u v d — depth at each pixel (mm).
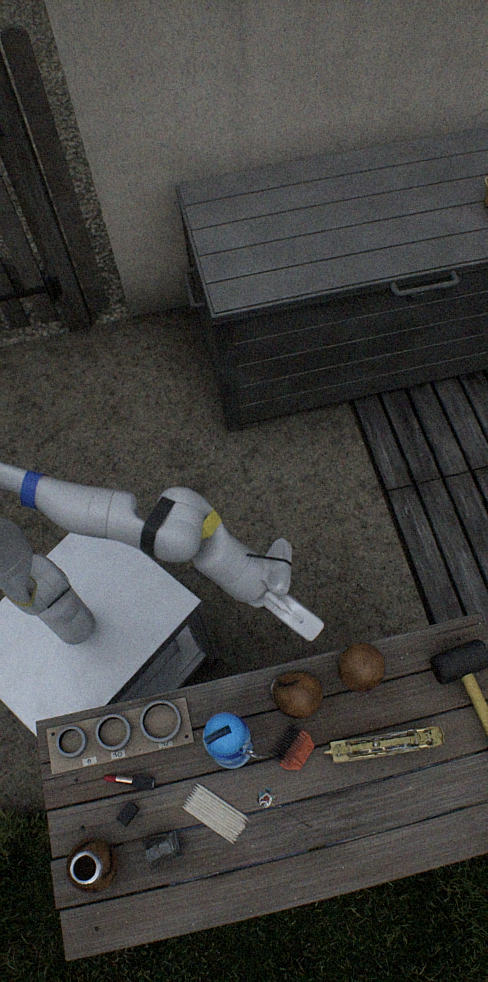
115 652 1583
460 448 2400
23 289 2510
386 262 1966
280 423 2472
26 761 1976
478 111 2260
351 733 1284
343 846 1193
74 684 1552
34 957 1740
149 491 2373
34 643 1602
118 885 1181
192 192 2148
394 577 2183
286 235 2036
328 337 2130
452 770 1242
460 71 2116
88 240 2389
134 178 2202
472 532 2232
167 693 1338
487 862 1793
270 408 2391
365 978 1666
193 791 1248
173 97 1993
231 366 2138
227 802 1239
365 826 1206
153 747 1285
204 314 2331
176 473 2400
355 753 1263
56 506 959
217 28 1845
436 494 2302
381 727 1286
